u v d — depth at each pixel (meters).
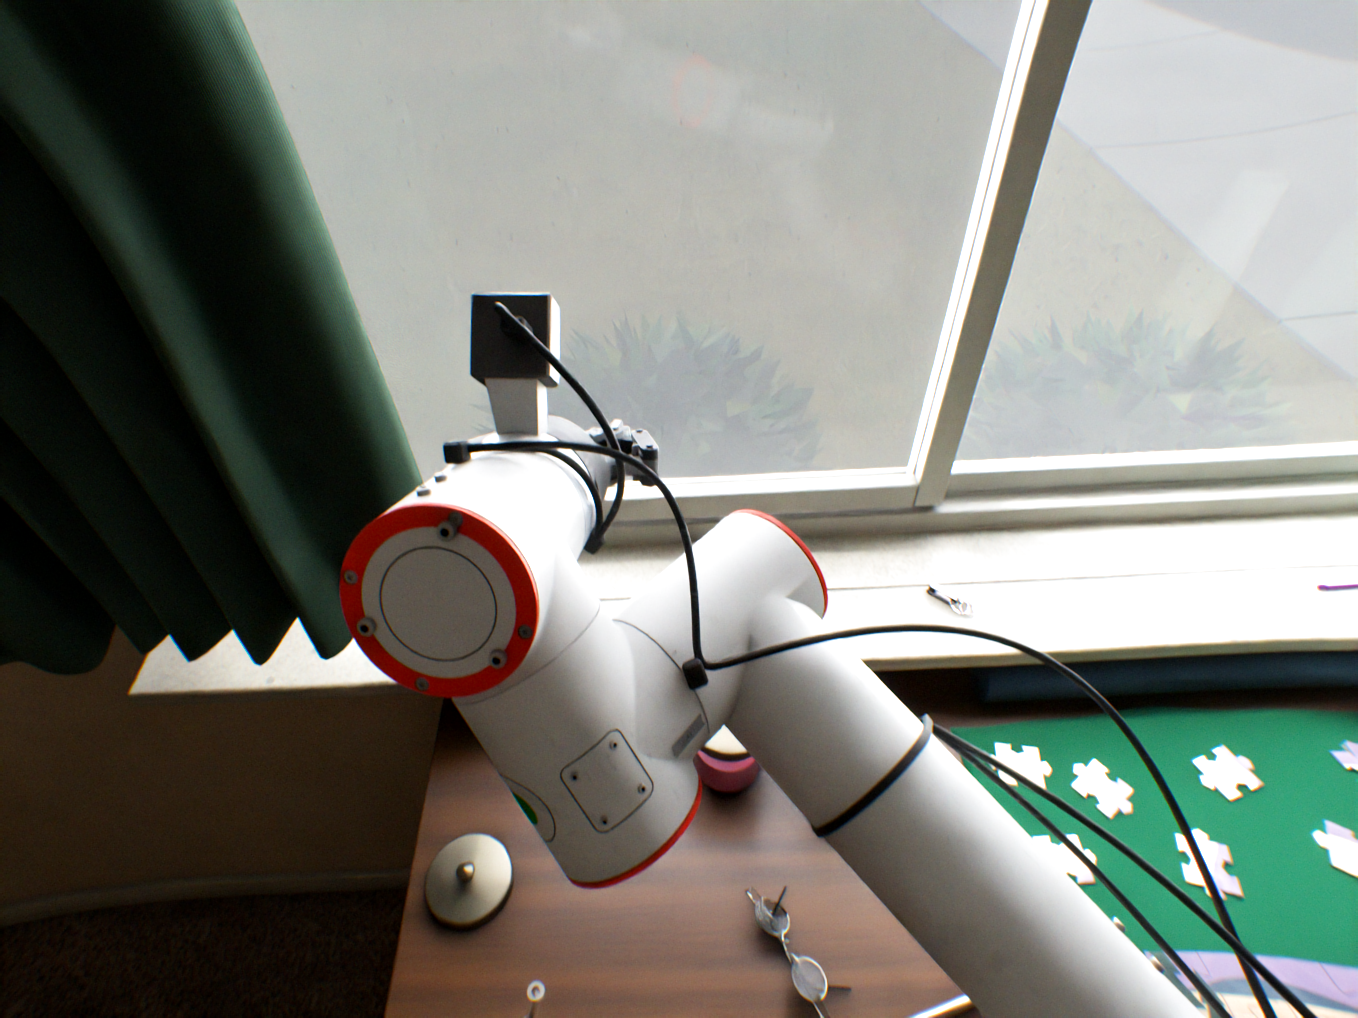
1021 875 0.361
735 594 0.388
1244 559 0.939
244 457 0.625
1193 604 0.894
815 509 0.953
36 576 0.719
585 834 0.342
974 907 0.356
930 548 0.962
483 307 0.398
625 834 0.343
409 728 1.089
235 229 0.540
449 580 0.302
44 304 0.524
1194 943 0.729
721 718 0.382
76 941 1.394
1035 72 0.629
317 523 0.744
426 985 0.718
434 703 1.050
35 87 0.446
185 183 0.536
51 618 0.729
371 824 1.280
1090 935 0.357
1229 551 0.948
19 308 0.516
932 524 0.976
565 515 0.364
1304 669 0.877
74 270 0.537
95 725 1.052
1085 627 0.876
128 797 1.188
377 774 1.171
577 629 0.333
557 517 0.352
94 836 1.266
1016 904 0.355
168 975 1.346
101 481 0.642
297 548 0.704
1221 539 0.962
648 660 0.361
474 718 0.334
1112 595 0.906
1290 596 0.899
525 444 0.361
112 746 1.090
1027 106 0.646
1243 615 0.882
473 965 0.729
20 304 0.515
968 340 0.799
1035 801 0.823
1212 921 0.348
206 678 0.854
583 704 0.331
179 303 0.540
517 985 0.716
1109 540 0.965
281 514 0.678
